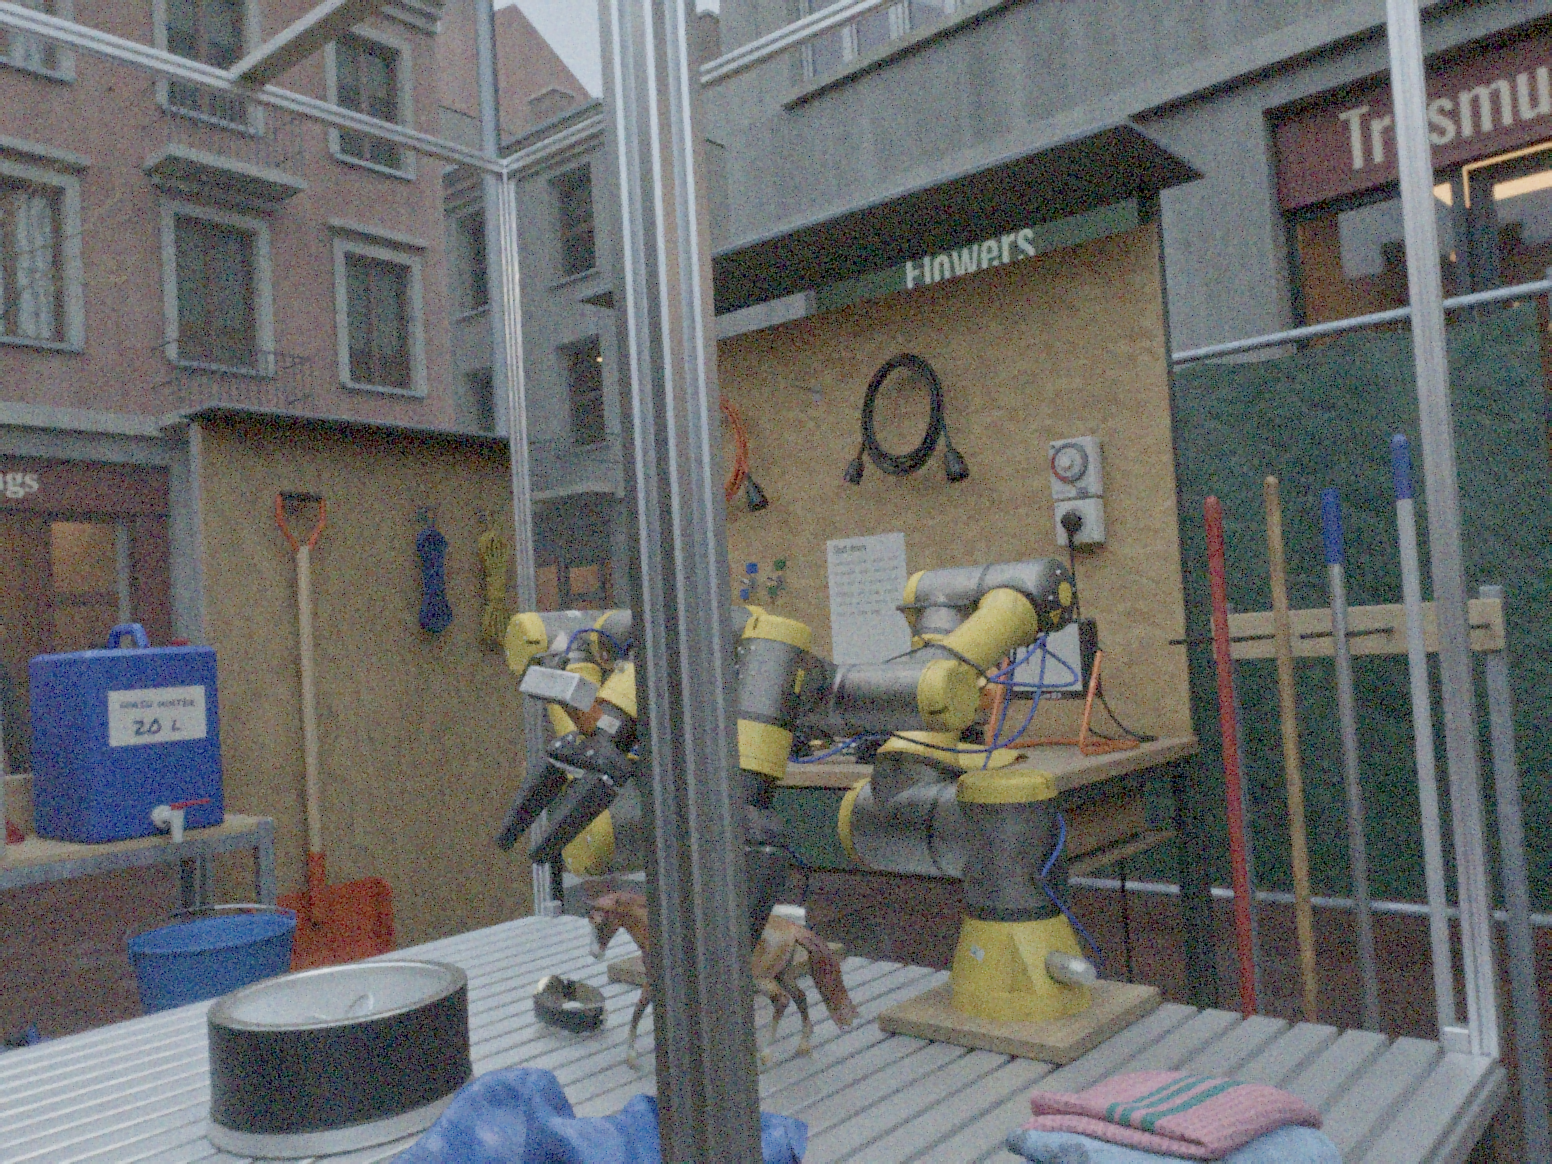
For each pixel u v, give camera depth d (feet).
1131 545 7.779
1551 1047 10.037
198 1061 3.811
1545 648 11.298
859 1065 3.425
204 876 9.576
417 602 10.835
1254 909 7.336
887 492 8.936
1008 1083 3.223
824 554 9.296
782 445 9.546
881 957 8.347
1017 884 3.625
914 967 4.395
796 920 4.407
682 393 1.067
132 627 8.068
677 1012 1.066
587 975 4.552
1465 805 3.249
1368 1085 3.065
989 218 8.226
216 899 9.333
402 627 10.701
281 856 9.718
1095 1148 2.493
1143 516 7.728
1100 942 14.170
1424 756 6.183
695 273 1.093
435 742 10.872
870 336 9.023
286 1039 3.024
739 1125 1.063
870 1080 3.304
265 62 4.719
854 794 4.062
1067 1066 3.321
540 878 5.636
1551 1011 10.901
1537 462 11.345
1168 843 13.551
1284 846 12.735
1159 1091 2.662
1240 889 6.761
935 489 8.681
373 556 10.535
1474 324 11.629
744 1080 1.064
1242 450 13.029
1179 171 7.568
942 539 8.647
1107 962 13.314
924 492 8.739
